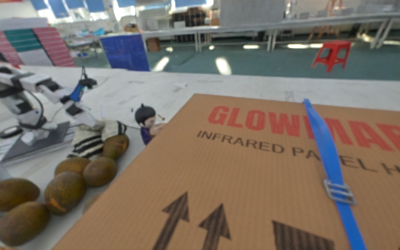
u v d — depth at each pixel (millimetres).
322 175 217
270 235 165
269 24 4408
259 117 348
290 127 309
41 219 315
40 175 472
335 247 153
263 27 4509
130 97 903
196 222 182
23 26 2825
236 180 223
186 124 349
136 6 7841
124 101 865
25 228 292
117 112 764
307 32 6113
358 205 182
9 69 448
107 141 470
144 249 165
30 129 518
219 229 174
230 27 4810
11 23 2687
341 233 162
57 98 429
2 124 764
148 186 226
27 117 502
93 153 476
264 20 4573
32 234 300
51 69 1755
